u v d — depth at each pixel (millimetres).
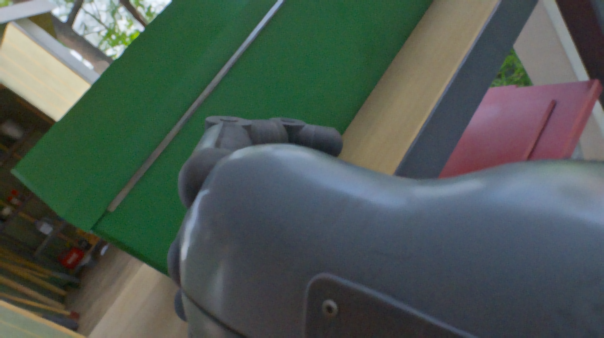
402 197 59
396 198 59
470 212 51
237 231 70
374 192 61
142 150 267
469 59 301
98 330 485
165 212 279
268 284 67
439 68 314
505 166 57
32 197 4950
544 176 50
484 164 482
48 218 5518
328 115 347
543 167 52
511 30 327
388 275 54
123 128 269
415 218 55
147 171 270
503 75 1771
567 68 842
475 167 489
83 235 5379
